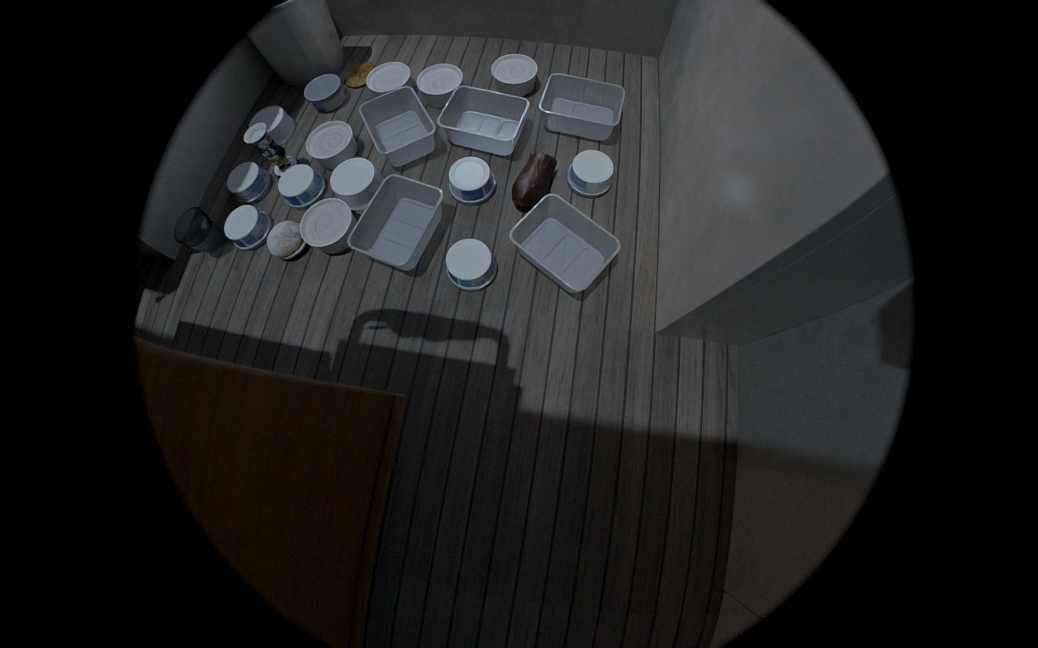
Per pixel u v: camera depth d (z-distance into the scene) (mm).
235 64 747
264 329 672
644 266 708
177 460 115
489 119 825
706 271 484
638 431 614
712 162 502
